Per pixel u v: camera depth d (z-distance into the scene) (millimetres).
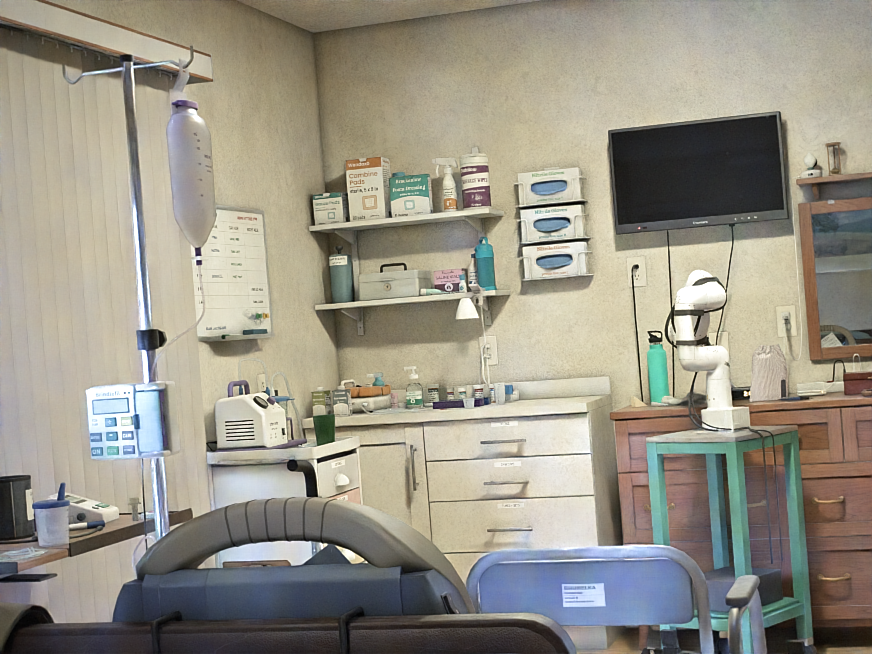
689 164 5724
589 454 5510
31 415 4010
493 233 6074
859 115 5640
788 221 5727
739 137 5666
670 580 2651
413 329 6184
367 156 6226
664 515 5059
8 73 4031
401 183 5979
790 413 5278
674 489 5413
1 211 3945
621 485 5462
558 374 6008
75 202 4298
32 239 4076
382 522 1502
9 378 3925
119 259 4509
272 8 5767
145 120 4722
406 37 6163
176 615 1515
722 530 5295
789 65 5712
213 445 5147
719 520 5289
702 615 2638
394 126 6188
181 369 4837
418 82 6153
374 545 1488
